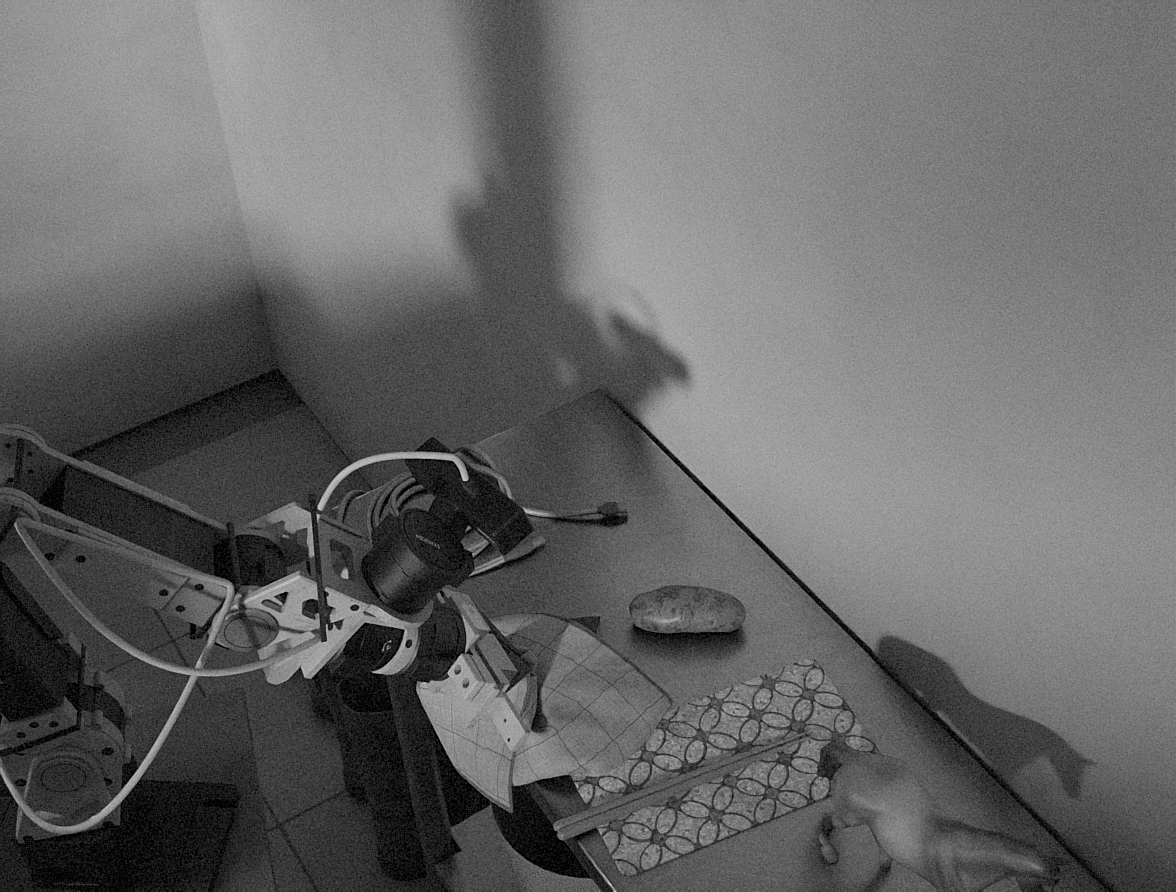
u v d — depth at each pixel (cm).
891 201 114.6
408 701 173.8
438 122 183.1
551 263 170.9
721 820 129.6
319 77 213.3
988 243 107.1
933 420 120.7
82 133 253.4
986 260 108.0
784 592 147.7
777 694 138.7
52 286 264.8
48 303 266.0
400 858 213.2
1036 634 119.9
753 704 138.1
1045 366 107.0
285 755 232.6
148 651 248.8
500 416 203.4
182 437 288.6
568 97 152.3
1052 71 95.8
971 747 134.4
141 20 248.7
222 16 241.3
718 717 137.3
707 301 144.2
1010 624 122.3
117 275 270.2
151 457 285.1
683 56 131.5
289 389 296.9
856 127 114.8
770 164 126.5
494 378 199.9
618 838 128.9
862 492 133.7
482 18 162.1
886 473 129.3
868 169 115.5
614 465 161.5
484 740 137.8
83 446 284.7
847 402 130.3
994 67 100.0
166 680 244.3
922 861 114.2
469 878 190.2
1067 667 118.1
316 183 232.8
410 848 212.0
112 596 257.8
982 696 129.8
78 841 124.9
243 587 113.7
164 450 286.3
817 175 121.4
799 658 141.8
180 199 268.9
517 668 130.0
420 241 203.9
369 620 117.1
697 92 131.8
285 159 241.8
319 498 272.0
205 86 260.4
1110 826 121.2
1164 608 106.0
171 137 262.0
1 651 112.0
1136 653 110.4
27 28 239.9
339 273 240.4
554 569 151.4
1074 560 112.4
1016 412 111.6
